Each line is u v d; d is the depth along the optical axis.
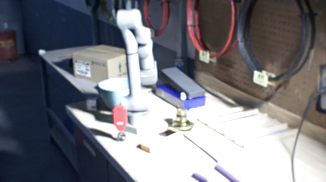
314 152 1.587
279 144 1.655
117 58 2.738
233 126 1.800
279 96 1.824
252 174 1.457
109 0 3.386
